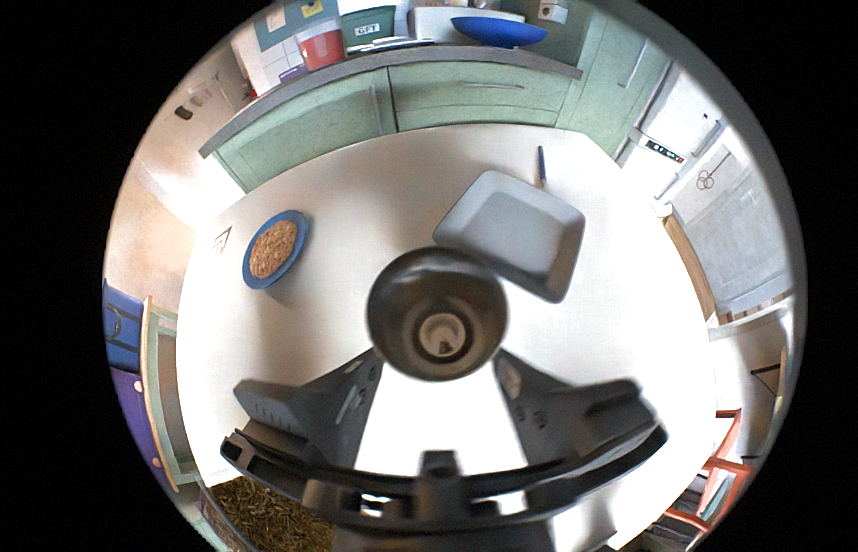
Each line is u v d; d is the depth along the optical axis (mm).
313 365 187
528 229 242
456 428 174
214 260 228
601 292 225
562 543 107
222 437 129
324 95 250
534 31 159
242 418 150
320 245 236
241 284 214
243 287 213
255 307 204
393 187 270
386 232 242
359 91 278
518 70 288
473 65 273
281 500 62
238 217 262
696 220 1095
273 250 211
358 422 78
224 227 256
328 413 57
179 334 170
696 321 215
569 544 104
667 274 243
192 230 615
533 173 292
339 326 203
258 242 219
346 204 259
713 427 135
